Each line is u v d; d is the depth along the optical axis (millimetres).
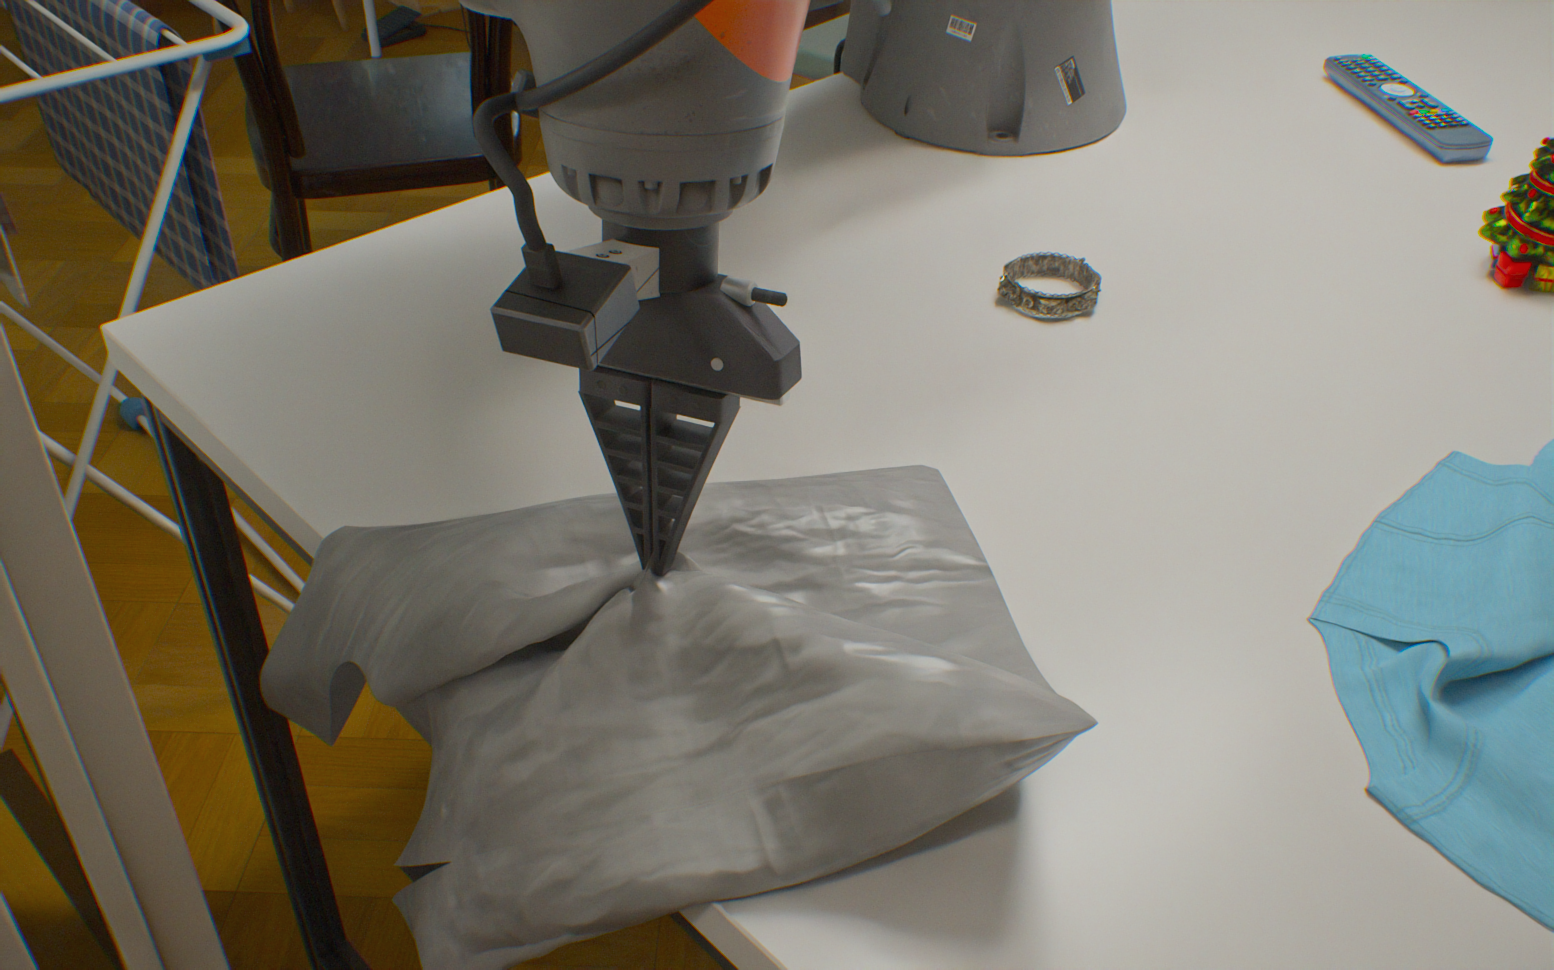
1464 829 685
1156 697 754
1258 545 853
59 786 574
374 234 1139
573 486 887
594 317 564
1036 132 1265
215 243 1618
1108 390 981
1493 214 1109
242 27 1435
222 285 1072
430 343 1013
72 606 555
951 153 1275
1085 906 650
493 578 755
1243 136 1314
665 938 1705
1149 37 1507
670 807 668
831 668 650
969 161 1263
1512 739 731
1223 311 1067
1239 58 1465
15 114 3521
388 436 925
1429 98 1338
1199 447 931
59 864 1773
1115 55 1309
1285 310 1070
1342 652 781
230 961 1670
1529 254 1077
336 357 997
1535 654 766
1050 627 794
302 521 863
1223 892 657
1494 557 823
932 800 634
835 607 797
